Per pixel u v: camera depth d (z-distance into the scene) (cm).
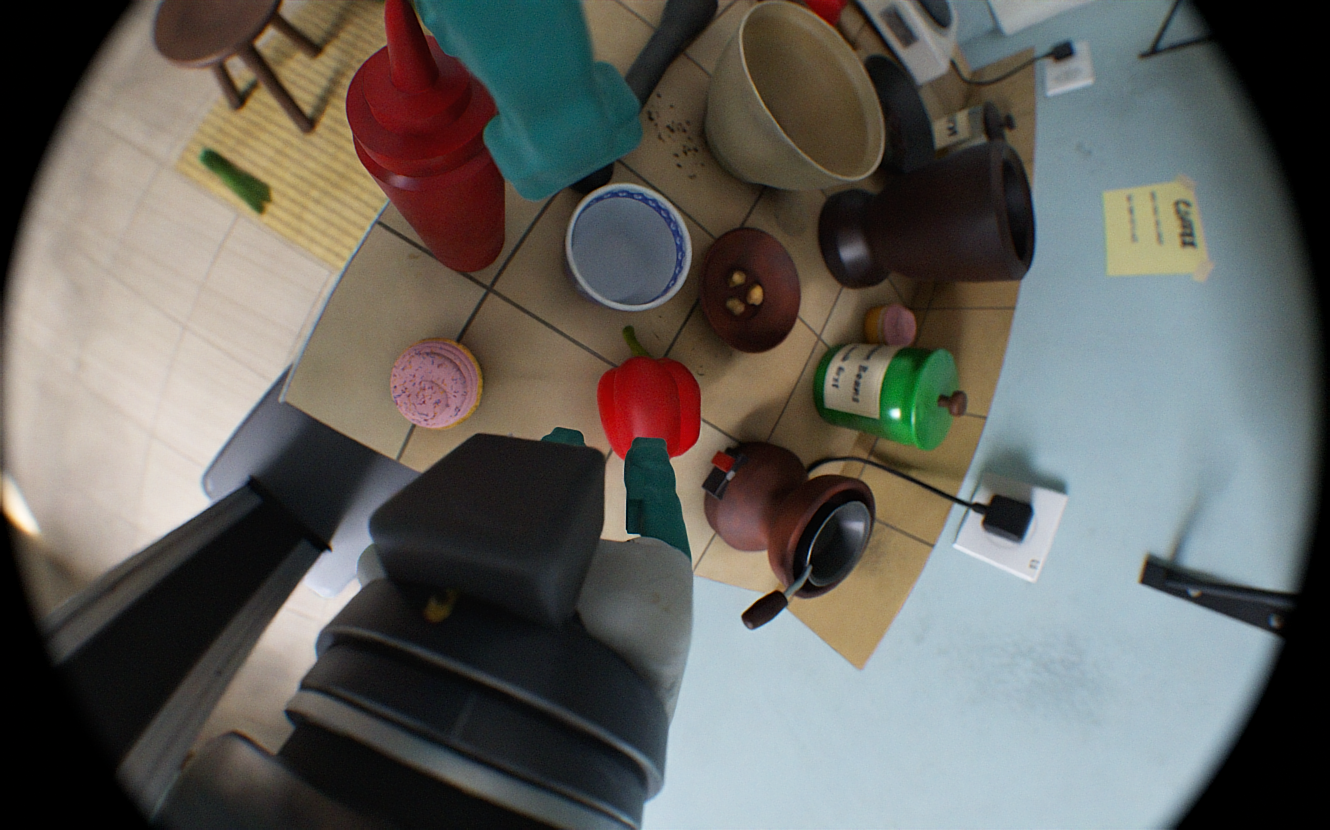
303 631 73.2
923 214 24.4
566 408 28.1
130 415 45.7
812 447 40.4
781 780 27.3
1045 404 26.2
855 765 23.5
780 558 24.7
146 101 32.1
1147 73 18.8
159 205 42.0
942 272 26.7
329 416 20.7
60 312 30.5
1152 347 18.2
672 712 6.5
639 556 7.1
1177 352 16.1
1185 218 16.1
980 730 18.0
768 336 32.7
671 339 30.9
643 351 26.3
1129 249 21.4
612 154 6.4
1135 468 17.3
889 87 36.7
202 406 56.5
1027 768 13.6
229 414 60.5
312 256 65.2
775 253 31.3
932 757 19.4
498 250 22.5
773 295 33.1
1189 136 15.0
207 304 54.0
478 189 11.5
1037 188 33.1
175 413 52.7
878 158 24.3
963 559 27.1
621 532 31.9
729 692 38.9
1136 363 19.3
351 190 65.8
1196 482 12.7
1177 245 16.8
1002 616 21.7
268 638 68.0
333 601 77.3
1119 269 22.2
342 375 20.7
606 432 26.5
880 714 25.0
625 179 26.8
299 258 63.7
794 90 27.5
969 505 27.1
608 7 22.8
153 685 14.8
